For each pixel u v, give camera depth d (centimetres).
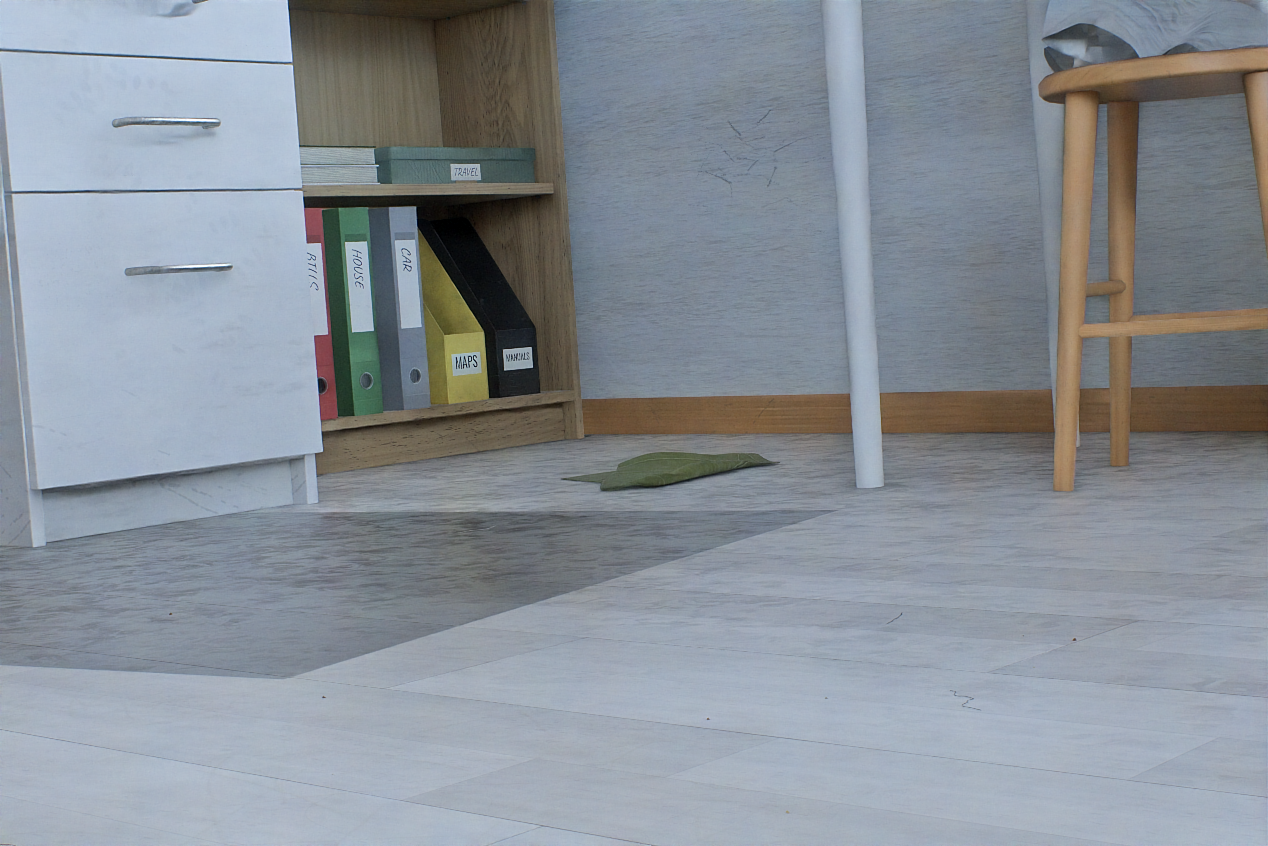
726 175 331.3
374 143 349.5
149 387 241.2
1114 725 106.7
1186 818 88.2
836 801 95.1
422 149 323.0
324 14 341.5
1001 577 160.1
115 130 238.0
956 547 179.2
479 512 236.8
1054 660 125.2
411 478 290.2
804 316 323.3
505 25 348.1
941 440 293.1
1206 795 91.7
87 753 117.3
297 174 258.0
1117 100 231.1
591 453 313.3
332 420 306.1
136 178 240.1
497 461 310.3
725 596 160.1
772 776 100.7
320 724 121.0
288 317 256.8
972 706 113.7
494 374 335.6
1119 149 232.5
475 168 332.2
